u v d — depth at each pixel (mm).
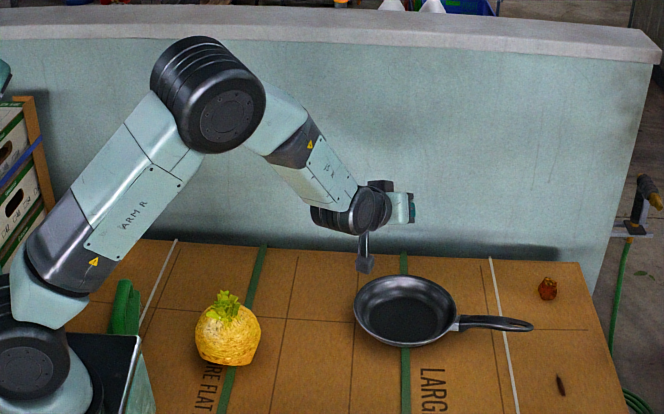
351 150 1465
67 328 1237
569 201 1520
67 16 1357
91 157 1488
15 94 1407
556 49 1322
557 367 1213
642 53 1318
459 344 1265
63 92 1404
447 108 1409
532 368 1211
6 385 658
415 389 1162
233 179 1509
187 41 675
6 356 641
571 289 1416
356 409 1117
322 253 1499
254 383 1157
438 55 1349
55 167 1504
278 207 1545
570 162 1468
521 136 1438
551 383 1178
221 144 680
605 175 1483
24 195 1319
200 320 1161
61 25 1313
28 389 674
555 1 6478
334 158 851
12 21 1335
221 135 671
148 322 1273
